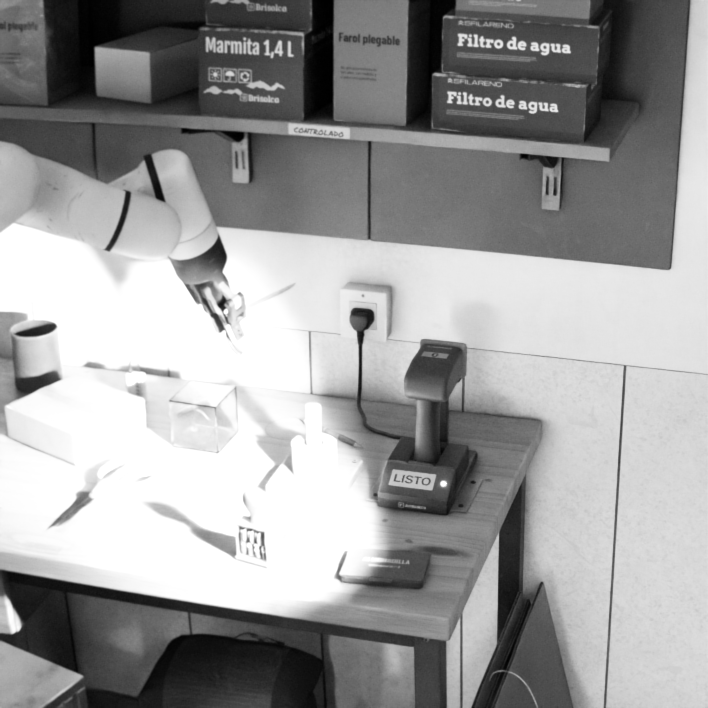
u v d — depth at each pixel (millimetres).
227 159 2326
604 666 2629
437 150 2279
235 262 2407
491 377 2432
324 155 2304
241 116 2017
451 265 2362
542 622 2482
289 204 2345
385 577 1957
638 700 2649
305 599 1927
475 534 2100
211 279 2027
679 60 2176
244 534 1973
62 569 1964
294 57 1974
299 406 2421
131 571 1949
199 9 2231
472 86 1970
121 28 2258
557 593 2580
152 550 1999
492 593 2597
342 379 2468
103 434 2224
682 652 2596
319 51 2031
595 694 2656
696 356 2372
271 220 2359
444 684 2014
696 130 2225
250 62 1984
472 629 2633
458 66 1966
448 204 2312
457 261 2358
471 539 2087
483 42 1949
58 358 2409
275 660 2216
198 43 1983
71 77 2102
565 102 1962
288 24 1969
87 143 2344
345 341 2439
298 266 2396
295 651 2263
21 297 2485
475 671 2669
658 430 2432
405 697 2714
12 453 2212
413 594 1953
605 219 2290
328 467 2170
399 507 2143
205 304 2102
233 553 2009
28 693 1722
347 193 2325
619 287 2341
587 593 2572
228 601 1945
